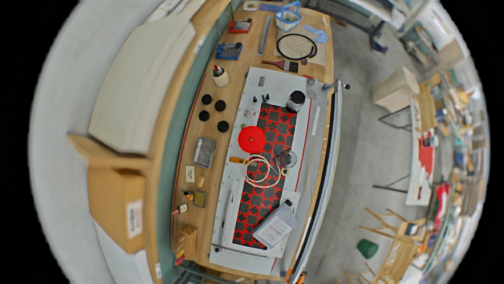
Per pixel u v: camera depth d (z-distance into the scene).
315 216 0.566
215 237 0.714
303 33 0.845
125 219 0.187
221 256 0.701
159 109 0.273
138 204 0.233
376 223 1.495
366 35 1.795
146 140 0.253
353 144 1.609
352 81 1.689
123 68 0.203
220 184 0.760
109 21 0.118
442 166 1.496
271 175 0.741
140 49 0.206
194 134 0.787
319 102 0.772
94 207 0.184
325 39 0.836
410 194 0.818
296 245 0.701
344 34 1.784
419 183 0.822
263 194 0.732
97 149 0.156
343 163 1.591
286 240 0.706
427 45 0.978
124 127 0.188
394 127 1.598
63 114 0.093
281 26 0.802
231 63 0.825
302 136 0.756
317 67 0.814
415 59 1.773
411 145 1.582
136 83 0.196
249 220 0.721
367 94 1.669
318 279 1.437
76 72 0.098
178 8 0.265
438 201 1.121
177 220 0.742
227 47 0.756
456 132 0.908
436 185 1.290
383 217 1.497
